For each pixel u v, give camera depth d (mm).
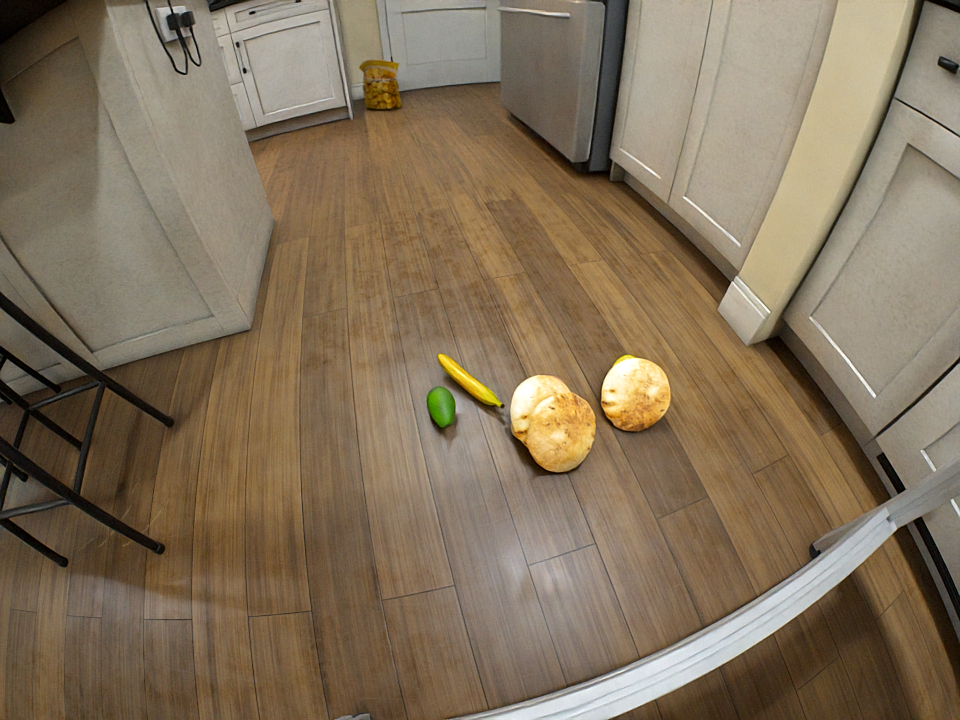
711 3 664
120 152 553
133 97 486
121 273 742
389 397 837
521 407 707
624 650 498
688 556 587
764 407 772
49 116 429
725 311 946
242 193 1048
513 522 656
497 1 2215
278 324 997
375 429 787
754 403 781
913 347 474
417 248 1186
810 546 553
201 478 708
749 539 589
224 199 907
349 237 1250
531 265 1113
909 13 250
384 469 729
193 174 731
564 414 683
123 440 761
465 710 453
